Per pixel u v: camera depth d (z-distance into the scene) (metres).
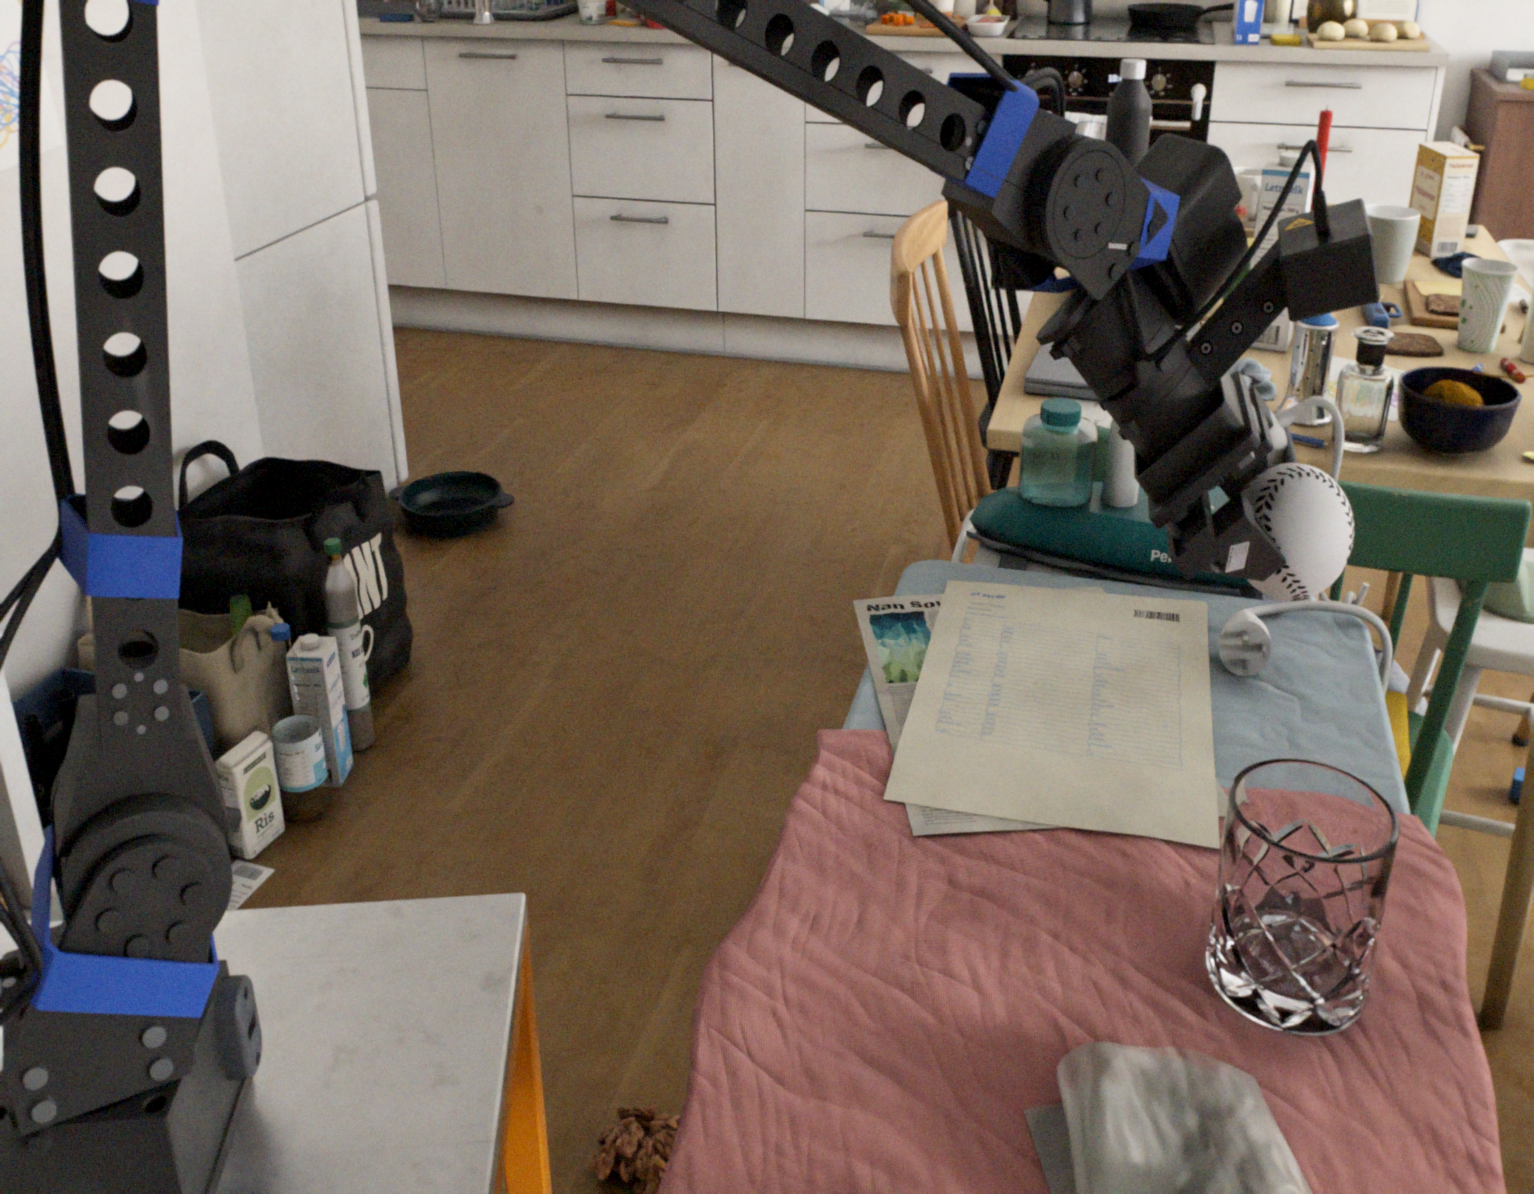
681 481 3.724
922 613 1.092
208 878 0.597
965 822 0.858
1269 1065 0.687
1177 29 4.080
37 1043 0.585
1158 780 0.892
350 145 3.235
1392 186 3.806
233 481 2.739
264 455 3.024
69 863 0.581
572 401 4.258
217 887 0.610
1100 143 0.705
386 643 2.811
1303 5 4.129
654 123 4.324
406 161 4.607
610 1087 1.922
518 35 4.312
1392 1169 0.633
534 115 4.424
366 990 0.774
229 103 2.802
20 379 2.282
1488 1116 0.659
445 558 3.338
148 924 0.591
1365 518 1.286
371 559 2.715
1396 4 4.036
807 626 3.036
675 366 4.531
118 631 0.568
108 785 0.587
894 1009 0.722
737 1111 0.666
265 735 2.355
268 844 2.389
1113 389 0.780
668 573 3.260
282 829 2.415
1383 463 1.732
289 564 2.481
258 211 2.925
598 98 4.345
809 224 4.303
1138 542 1.155
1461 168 2.502
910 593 1.122
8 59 2.197
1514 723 2.682
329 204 3.175
